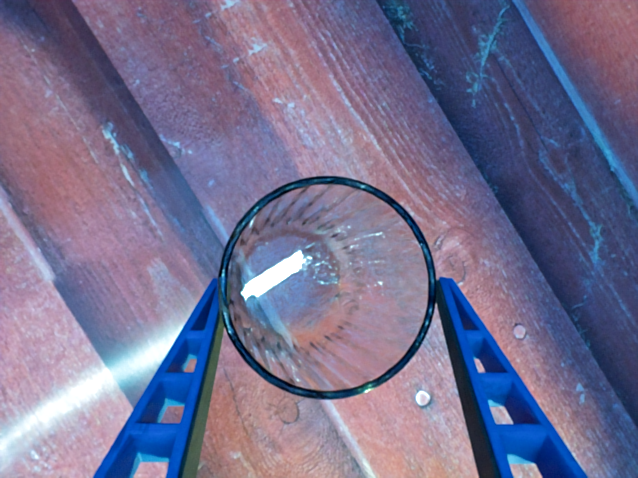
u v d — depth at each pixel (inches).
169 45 9.77
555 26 11.19
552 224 10.81
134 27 9.69
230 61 9.95
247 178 9.82
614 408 10.72
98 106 9.47
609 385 10.74
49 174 9.24
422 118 10.51
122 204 9.41
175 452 4.39
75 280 9.17
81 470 8.95
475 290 10.41
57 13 9.48
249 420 9.48
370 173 10.24
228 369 9.49
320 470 9.62
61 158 9.29
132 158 9.50
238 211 9.75
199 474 9.26
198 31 9.89
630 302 10.97
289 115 10.06
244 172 9.82
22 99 9.26
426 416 10.04
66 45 9.46
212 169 9.73
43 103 9.32
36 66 9.35
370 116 10.33
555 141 10.98
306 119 10.11
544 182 10.86
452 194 10.49
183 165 9.64
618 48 11.40
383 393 9.94
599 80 11.27
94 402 9.07
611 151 11.18
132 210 9.43
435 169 10.48
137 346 9.26
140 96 9.61
